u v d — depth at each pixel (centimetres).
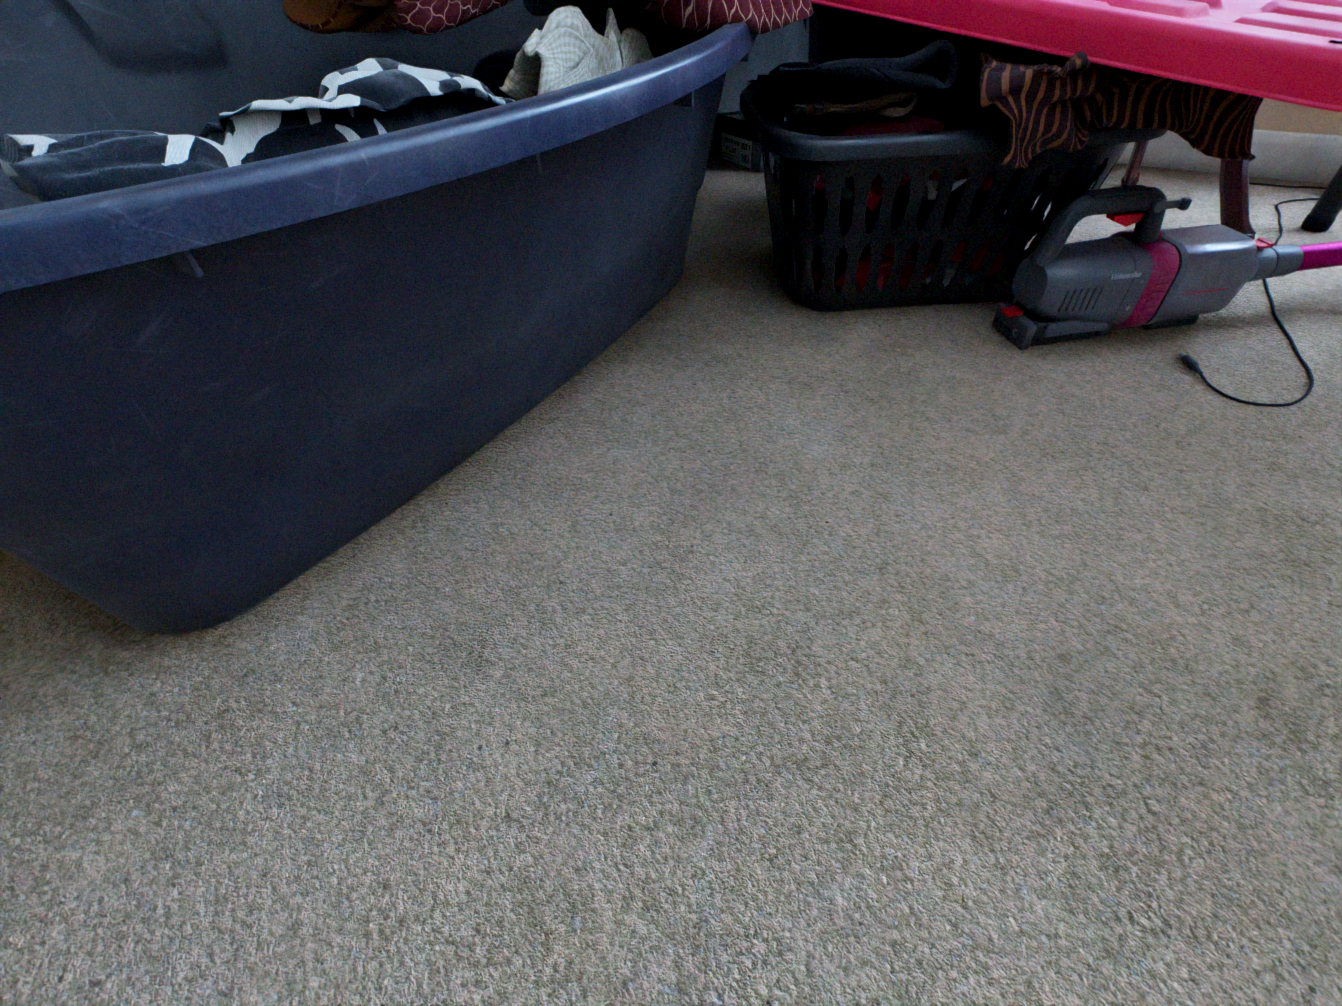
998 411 78.6
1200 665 52.2
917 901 40.6
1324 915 39.5
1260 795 44.7
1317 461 69.8
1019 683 51.5
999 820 44.0
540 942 39.7
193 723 51.5
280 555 58.2
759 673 53.0
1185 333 90.5
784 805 45.2
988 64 73.8
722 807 45.2
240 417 45.3
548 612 58.4
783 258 101.5
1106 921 39.5
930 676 52.2
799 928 39.8
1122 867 41.7
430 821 45.3
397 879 42.6
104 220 30.1
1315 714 48.8
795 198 111.8
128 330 36.4
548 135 43.7
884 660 53.5
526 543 64.9
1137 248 82.8
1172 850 42.3
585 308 77.9
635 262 84.3
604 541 64.7
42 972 39.7
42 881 43.5
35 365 34.7
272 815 46.0
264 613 59.5
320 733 50.5
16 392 35.2
